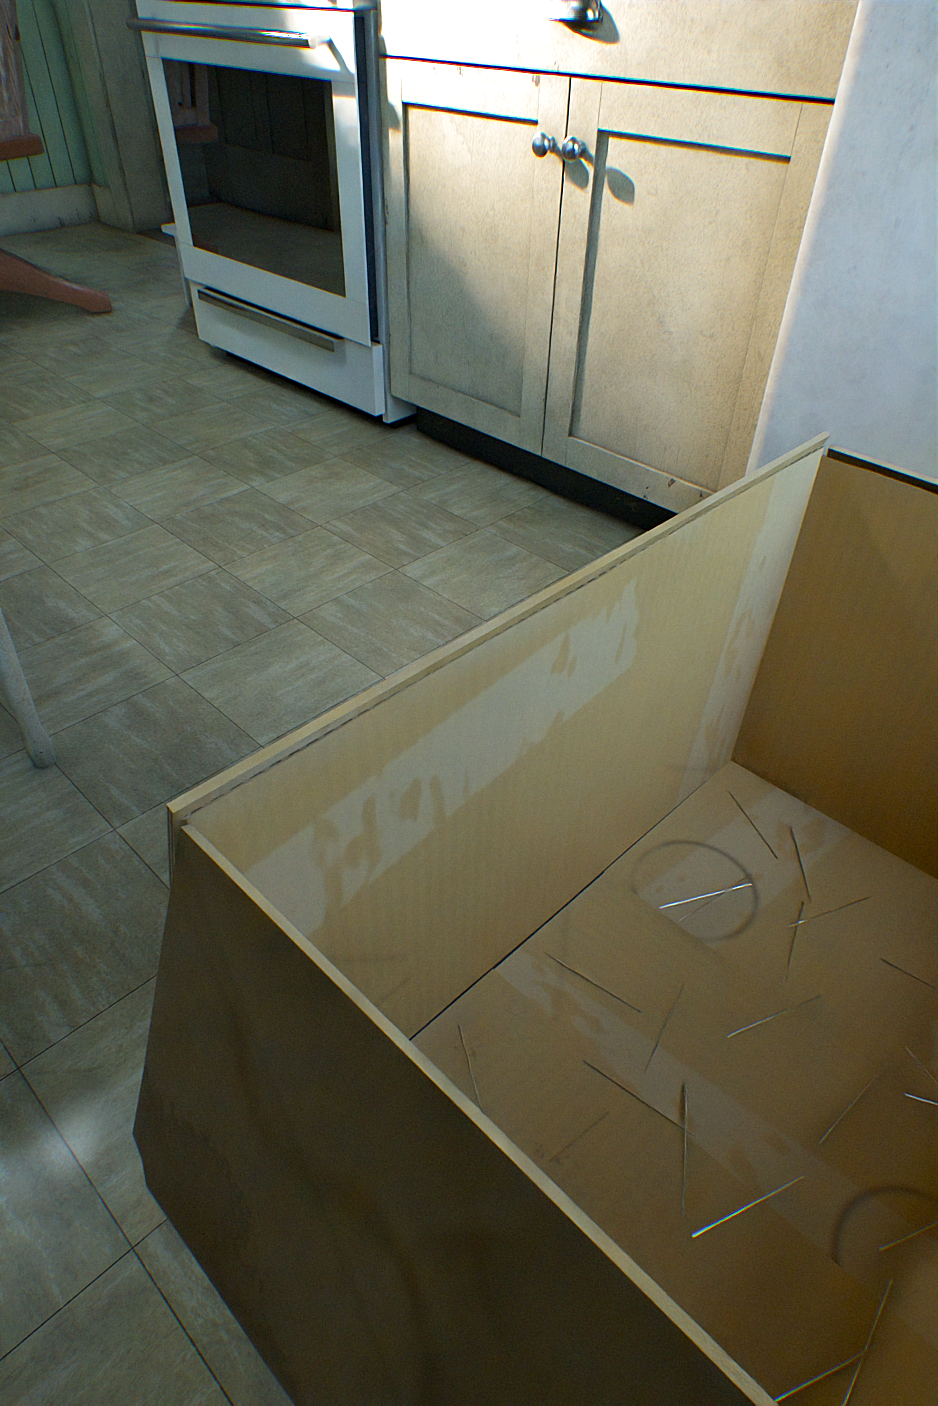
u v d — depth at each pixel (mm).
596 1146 372
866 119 977
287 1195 222
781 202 1196
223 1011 228
